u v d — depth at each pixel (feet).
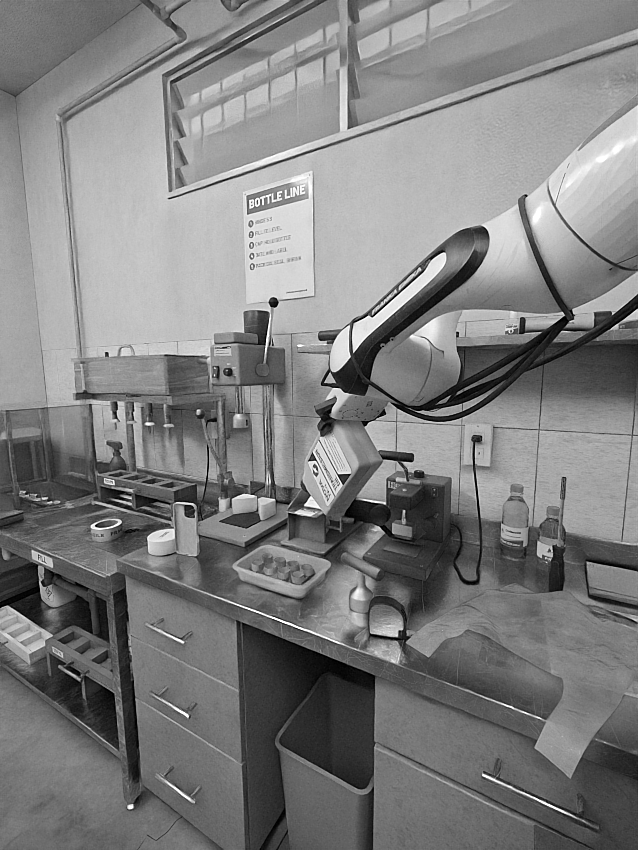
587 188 0.962
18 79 6.612
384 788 2.538
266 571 3.196
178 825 3.977
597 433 3.328
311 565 3.233
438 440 4.000
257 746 3.373
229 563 3.546
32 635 5.653
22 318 7.313
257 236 4.779
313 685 4.178
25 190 7.219
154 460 6.305
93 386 5.128
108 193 6.078
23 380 7.389
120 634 3.865
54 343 7.361
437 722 2.294
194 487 5.035
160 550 3.696
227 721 3.237
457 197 3.639
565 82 3.146
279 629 2.737
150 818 4.042
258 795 3.430
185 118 5.525
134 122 5.612
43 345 7.563
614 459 3.287
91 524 5.364
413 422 4.113
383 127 3.890
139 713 3.893
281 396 4.910
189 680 3.425
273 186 4.582
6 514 5.016
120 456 6.274
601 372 3.259
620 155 0.901
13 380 7.251
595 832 1.809
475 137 3.507
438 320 1.727
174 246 5.514
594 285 1.092
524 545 3.387
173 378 4.496
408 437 4.154
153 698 3.738
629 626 2.616
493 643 2.470
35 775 4.488
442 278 1.237
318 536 3.900
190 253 5.380
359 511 4.479
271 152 5.038
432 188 3.737
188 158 5.609
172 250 5.543
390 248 4.006
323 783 3.142
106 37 5.680
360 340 1.569
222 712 3.255
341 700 4.064
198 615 3.257
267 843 3.817
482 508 3.866
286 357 4.801
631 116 0.889
